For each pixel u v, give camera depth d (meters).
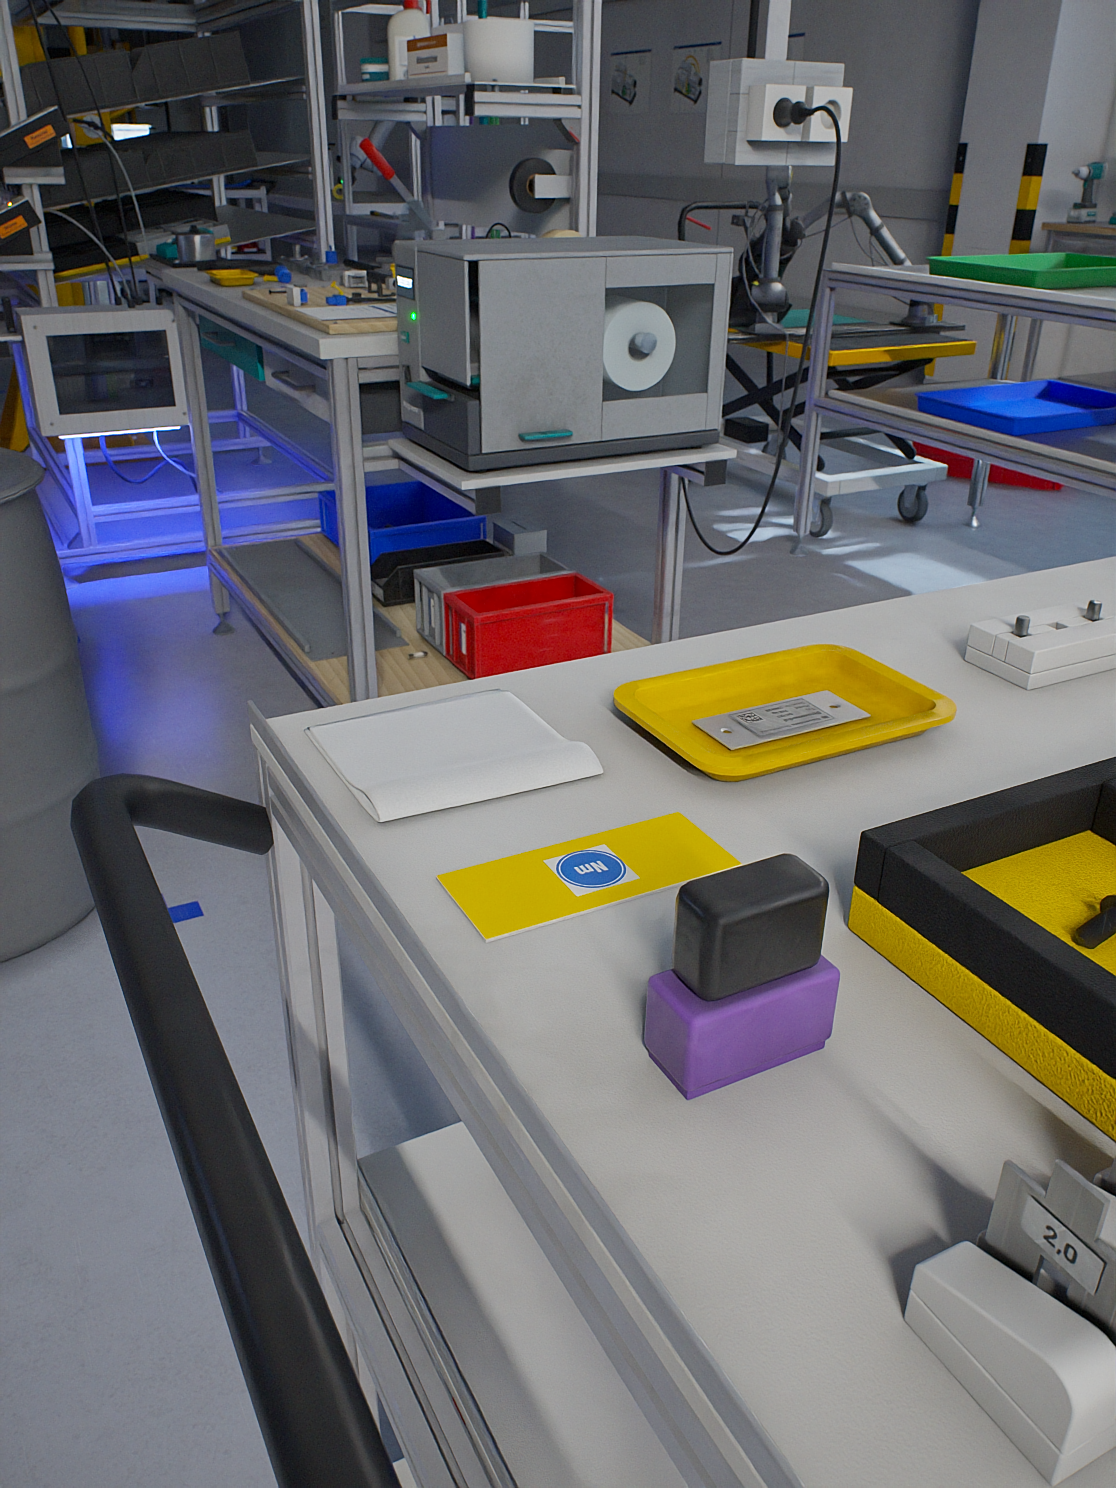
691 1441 0.306
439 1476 0.619
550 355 1.721
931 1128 0.375
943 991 0.427
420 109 2.875
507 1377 0.656
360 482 1.968
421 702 0.655
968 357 6.183
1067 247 5.910
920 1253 0.333
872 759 0.602
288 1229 0.339
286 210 17.196
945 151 6.609
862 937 0.462
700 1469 0.308
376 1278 0.726
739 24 7.894
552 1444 0.622
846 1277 0.325
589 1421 0.634
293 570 2.896
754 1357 0.303
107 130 4.714
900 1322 0.313
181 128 19.729
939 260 3.250
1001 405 3.540
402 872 0.503
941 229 6.742
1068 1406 0.264
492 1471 0.612
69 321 3.059
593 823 0.541
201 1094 0.380
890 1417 0.290
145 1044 0.412
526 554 2.566
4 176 2.982
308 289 2.326
